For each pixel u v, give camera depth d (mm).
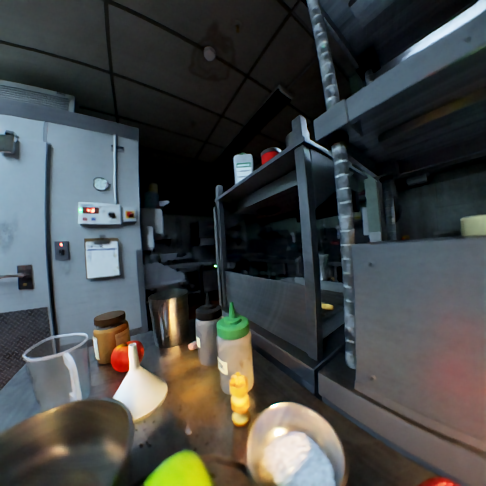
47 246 1042
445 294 148
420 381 161
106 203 1257
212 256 4429
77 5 857
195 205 4308
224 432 212
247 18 1079
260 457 172
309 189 327
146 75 1447
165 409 251
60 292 1069
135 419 225
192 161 3105
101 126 1245
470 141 324
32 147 983
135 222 1353
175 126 2165
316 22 280
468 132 299
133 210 1314
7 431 134
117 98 1645
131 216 1298
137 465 168
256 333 454
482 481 97
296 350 362
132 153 1375
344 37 413
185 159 3015
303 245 338
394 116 270
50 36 989
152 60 1321
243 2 981
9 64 1083
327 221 2924
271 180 508
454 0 282
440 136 321
